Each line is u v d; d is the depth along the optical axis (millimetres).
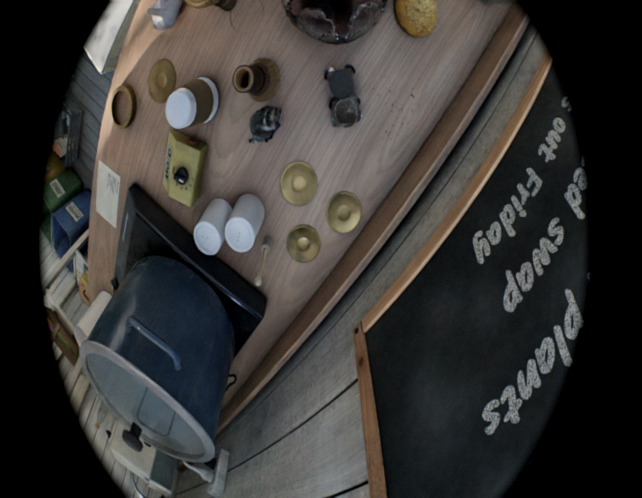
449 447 160
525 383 126
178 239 441
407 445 198
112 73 1041
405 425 214
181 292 385
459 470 139
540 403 105
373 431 239
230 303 471
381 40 338
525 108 214
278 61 355
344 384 345
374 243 410
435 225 328
